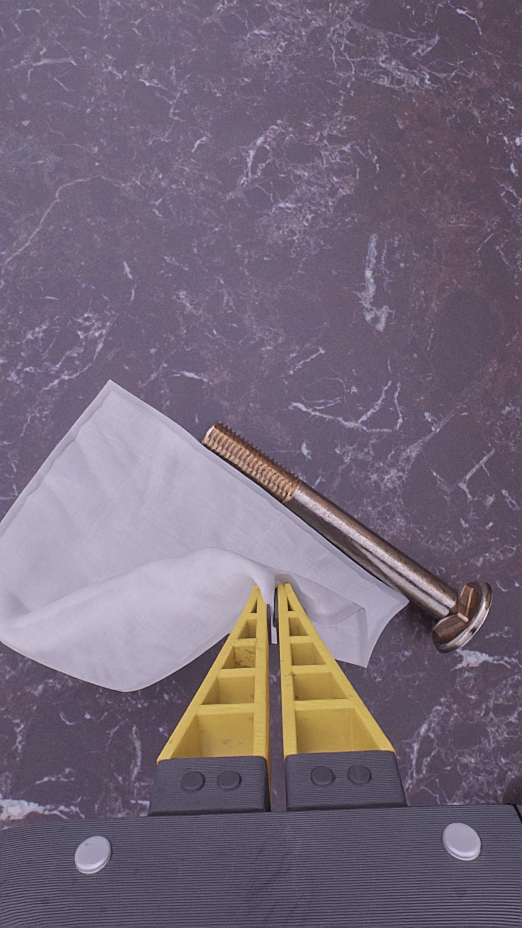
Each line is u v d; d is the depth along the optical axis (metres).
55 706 0.267
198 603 0.203
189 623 0.209
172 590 0.209
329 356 0.318
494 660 0.311
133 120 0.316
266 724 0.128
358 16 0.354
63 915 0.084
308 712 0.131
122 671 0.235
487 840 0.090
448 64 0.362
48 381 0.287
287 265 0.321
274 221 0.323
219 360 0.306
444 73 0.360
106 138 0.312
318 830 0.094
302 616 0.169
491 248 0.348
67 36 0.316
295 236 0.324
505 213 0.354
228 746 0.135
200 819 0.097
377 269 0.331
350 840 0.092
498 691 0.308
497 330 0.340
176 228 0.312
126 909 0.084
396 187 0.341
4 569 0.266
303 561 0.294
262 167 0.327
